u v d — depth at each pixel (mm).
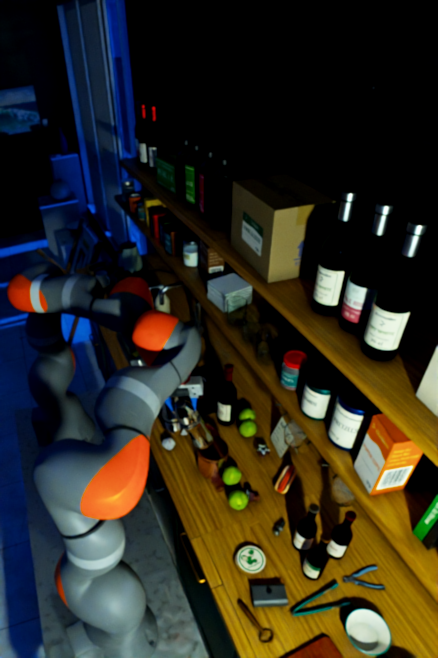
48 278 1413
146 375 929
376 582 1248
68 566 944
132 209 2421
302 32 1135
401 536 880
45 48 4781
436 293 963
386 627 1111
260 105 1426
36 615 2099
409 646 1108
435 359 747
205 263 1702
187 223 1600
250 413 1743
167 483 1593
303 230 1106
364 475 977
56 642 1284
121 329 1208
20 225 5937
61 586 1010
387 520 911
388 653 1101
